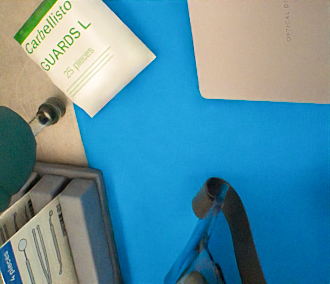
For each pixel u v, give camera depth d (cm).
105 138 57.1
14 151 8.0
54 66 52.3
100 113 56.0
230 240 57.7
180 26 49.4
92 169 58.9
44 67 52.9
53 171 59.8
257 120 51.0
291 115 49.7
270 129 50.9
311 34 44.5
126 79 51.9
